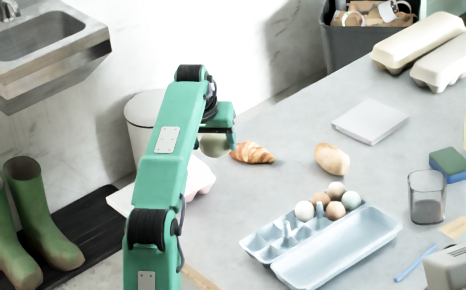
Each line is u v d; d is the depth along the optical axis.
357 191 2.210
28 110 3.480
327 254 2.035
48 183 3.671
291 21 4.190
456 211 2.114
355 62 2.694
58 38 3.297
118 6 3.558
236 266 2.041
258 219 2.164
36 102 3.235
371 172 2.264
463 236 2.044
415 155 2.301
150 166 1.568
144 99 3.640
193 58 3.902
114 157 3.836
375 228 2.089
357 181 2.241
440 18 2.708
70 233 3.628
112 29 3.582
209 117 1.805
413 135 2.371
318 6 4.265
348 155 2.330
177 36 3.801
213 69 3.999
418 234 2.064
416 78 2.523
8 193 3.567
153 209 1.519
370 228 2.090
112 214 3.701
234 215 2.185
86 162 3.752
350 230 2.089
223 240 2.116
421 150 2.316
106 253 3.481
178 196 1.547
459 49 2.555
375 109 2.452
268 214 2.175
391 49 2.593
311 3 4.228
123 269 1.522
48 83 3.074
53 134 3.595
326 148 2.253
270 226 2.094
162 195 1.536
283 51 4.232
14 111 3.176
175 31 3.784
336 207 2.079
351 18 3.787
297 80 4.368
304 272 1.997
